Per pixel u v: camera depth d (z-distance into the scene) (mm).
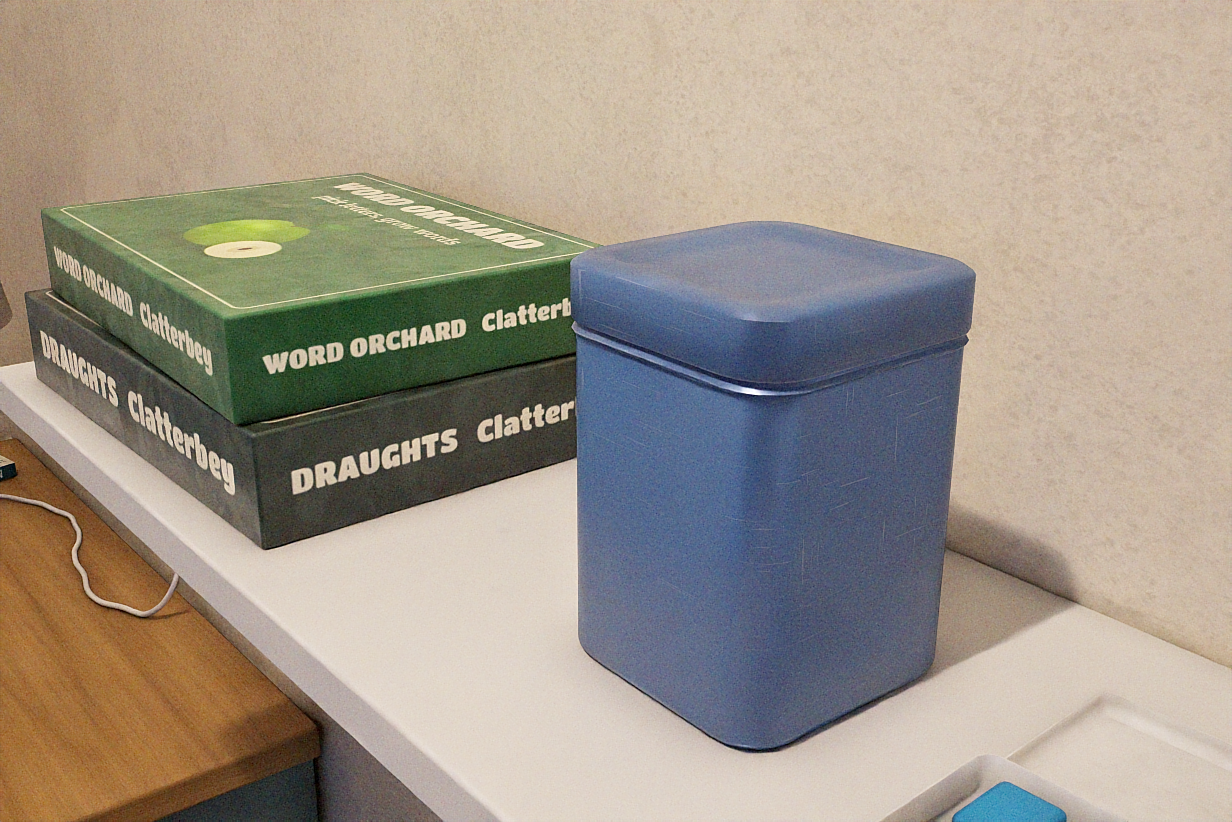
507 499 584
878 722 421
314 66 889
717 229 455
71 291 686
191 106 1068
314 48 884
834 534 393
